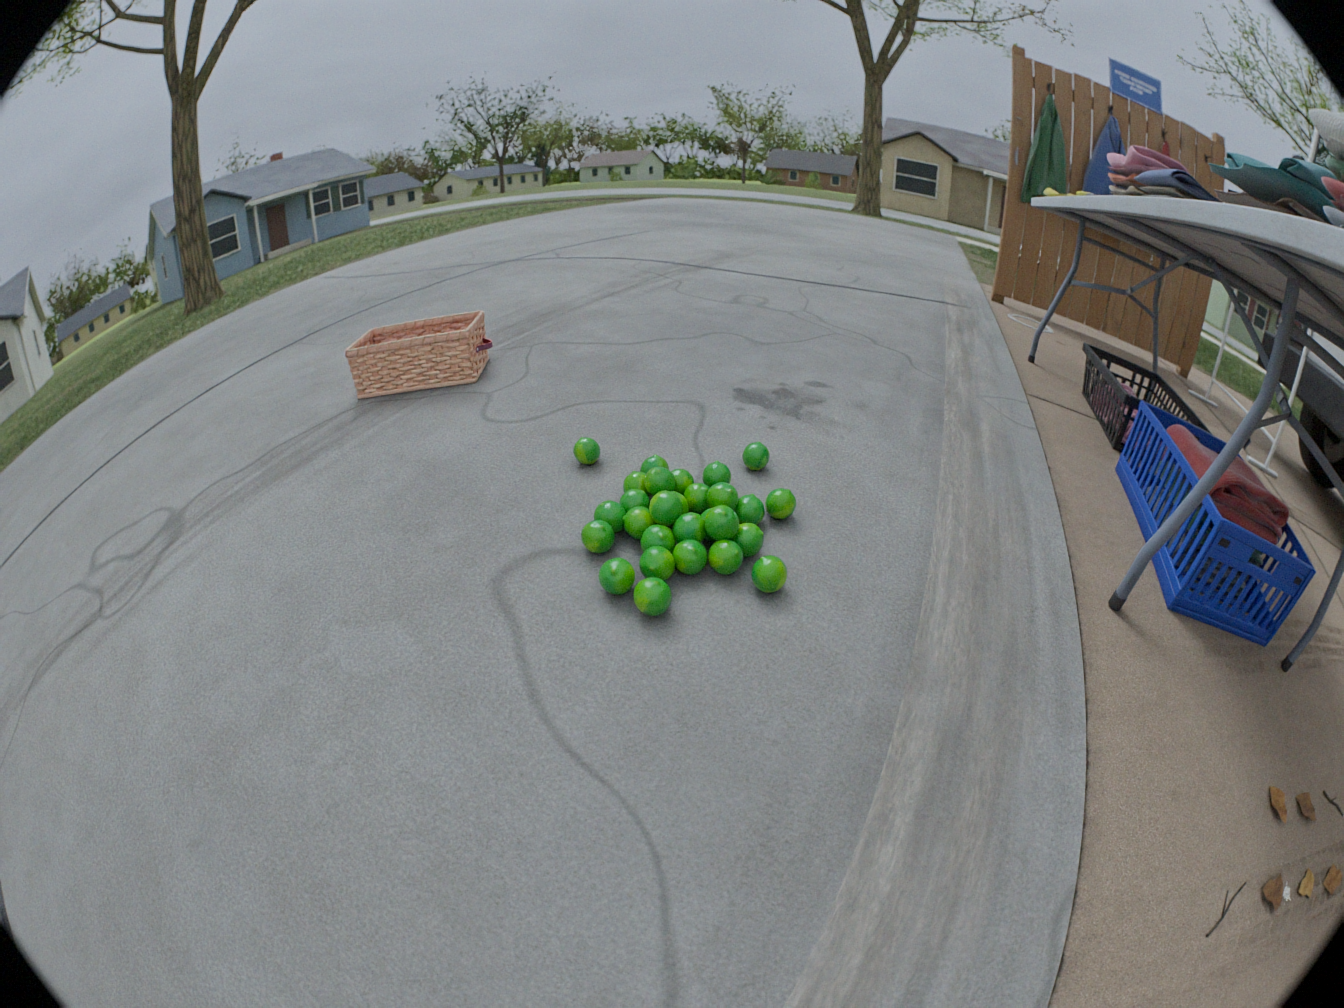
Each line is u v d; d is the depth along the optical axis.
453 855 0.434
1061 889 0.343
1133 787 0.418
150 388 1.975
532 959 0.348
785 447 1.110
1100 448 1.184
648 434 1.152
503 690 0.621
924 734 0.556
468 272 3.041
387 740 0.541
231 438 1.241
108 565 0.731
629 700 0.617
